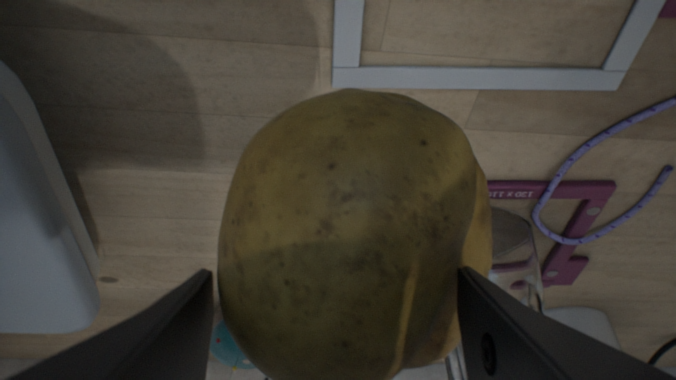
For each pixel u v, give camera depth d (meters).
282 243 0.105
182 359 0.110
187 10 0.269
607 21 0.281
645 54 0.298
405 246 0.105
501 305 0.108
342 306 0.104
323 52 0.291
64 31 0.276
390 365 0.116
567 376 0.080
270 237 0.106
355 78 0.301
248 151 0.123
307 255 0.103
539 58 0.298
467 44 0.290
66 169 0.356
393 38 0.285
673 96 0.322
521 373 0.094
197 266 0.451
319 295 0.103
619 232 0.431
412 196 0.105
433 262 0.112
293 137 0.111
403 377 0.618
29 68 0.293
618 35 0.286
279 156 0.110
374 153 0.106
